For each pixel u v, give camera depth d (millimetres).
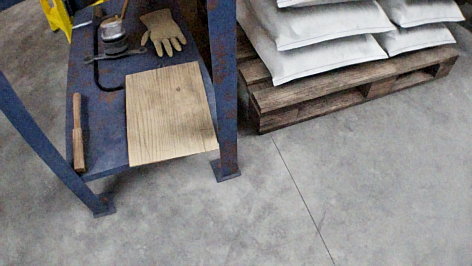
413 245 809
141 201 916
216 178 959
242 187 948
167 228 866
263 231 863
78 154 714
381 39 1051
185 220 883
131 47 1014
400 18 918
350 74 1039
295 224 874
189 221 881
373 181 950
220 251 828
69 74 945
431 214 866
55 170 649
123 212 892
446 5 960
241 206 910
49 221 857
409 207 887
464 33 1519
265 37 973
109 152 763
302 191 937
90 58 968
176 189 943
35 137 546
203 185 952
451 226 832
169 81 891
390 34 1025
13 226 832
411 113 1121
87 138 789
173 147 768
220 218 888
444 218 852
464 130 1069
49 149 589
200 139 782
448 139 1043
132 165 737
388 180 950
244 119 1102
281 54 926
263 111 957
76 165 695
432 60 1109
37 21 1583
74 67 965
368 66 1067
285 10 824
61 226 850
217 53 567
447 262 760
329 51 945
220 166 975
